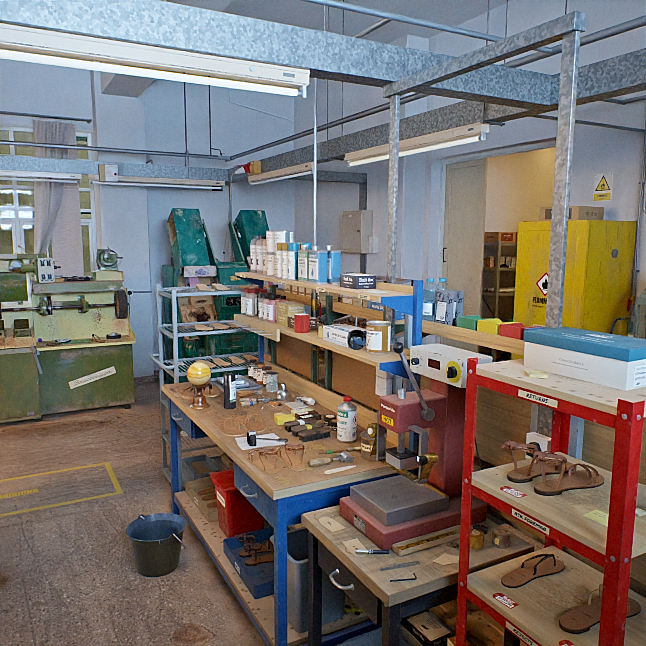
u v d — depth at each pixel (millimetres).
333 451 2568
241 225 6591
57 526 3749
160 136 7315
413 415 2054
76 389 6002
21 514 3907
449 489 2194
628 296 4138
